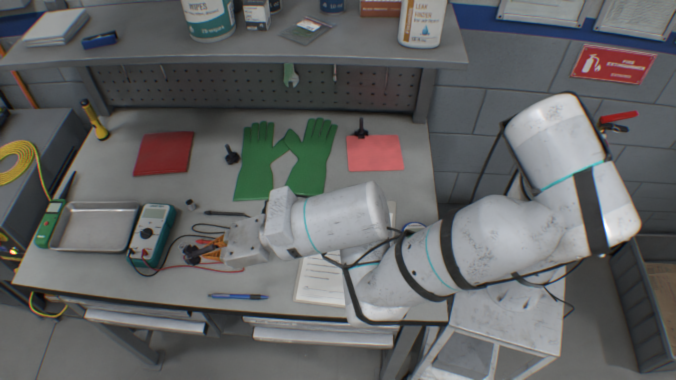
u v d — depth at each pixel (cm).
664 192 157.1
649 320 159.6
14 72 122.0
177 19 93.9
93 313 115.2
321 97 126.5
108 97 130.0
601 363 165.7
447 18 92.7
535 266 88.5
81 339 174.2
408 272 57.6
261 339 113.3
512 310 103.2
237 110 135.4
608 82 117.3
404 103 126.4
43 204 117.6
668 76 112.2
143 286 96.3
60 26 89.8
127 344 144.1
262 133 127.8
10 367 163.3
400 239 61.9
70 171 119.6
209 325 116.4
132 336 147.4
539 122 43.7
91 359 168.7
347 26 90.0
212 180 116.9
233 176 117.7
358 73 118.5
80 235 104.7
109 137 128.6
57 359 167.6
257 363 170.3
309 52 83.6
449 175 158.0
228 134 128.4
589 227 40.1
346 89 123.5
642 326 163.9
